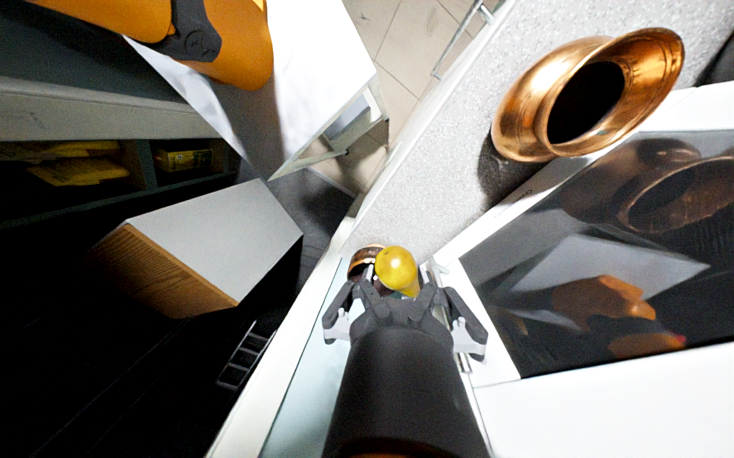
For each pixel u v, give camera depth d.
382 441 0.053
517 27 0.175
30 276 2.237
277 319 2.663
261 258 1.103
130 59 0.819
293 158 0.394
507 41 0.181
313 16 0.248
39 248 2.142
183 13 0.170
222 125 0.350
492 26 0.227
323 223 1.470
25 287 2.245
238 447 0.232
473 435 0.059
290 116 0.325
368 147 1.080
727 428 0.076
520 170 0.250
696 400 0.084
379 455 0.053
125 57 0.807
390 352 0.079
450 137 0.237
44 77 0.490
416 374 0.069
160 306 1.017
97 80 0.598
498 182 0.263
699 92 0.140
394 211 0.315
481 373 0.167
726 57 0.161
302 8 0.245
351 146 1.089
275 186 1.323
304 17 0.250
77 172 0.645
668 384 0.092
